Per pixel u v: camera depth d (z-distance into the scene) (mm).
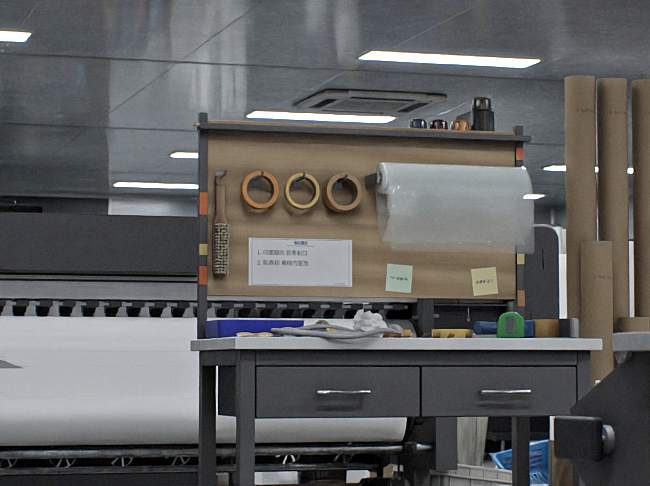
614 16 10784
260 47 11817
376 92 13634
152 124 15522
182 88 13537
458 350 4774
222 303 6997
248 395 4601
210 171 5075
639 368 3104
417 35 11395
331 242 5164
